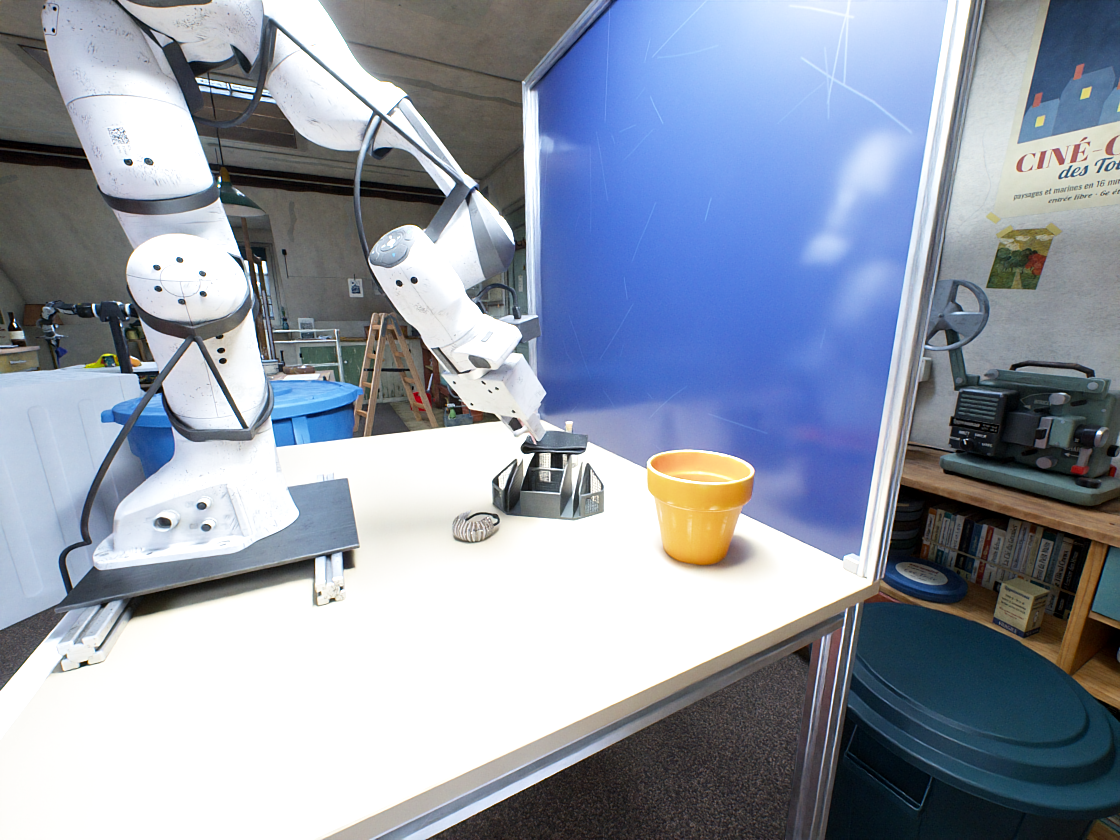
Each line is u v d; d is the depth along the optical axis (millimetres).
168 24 494
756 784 1121
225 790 330
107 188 515
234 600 551
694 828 1026
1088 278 1097
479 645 474
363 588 574
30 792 330
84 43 469
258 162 4220
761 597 551
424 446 1193
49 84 2756
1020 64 1159
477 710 396
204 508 585
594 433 1192
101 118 486
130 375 2034
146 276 475
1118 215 1045
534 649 467
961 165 1285
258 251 5609
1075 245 1110
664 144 844
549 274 1317
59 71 477
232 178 4328
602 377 1126
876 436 572
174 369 555
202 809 318
